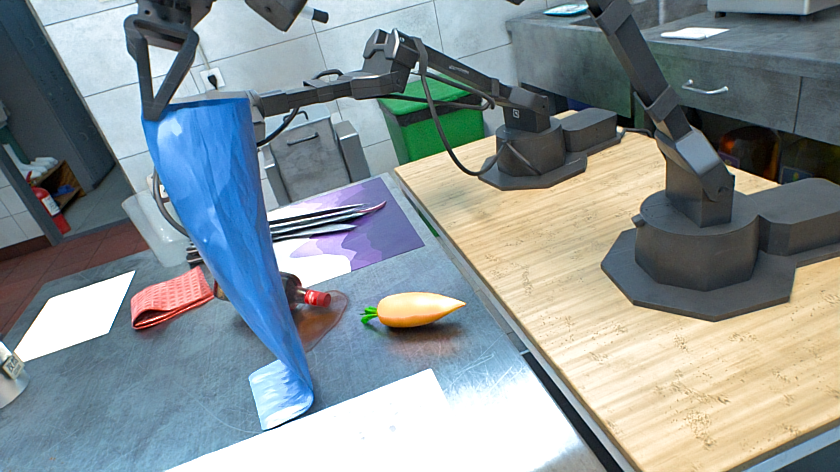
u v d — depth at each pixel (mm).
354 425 505
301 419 528
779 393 457
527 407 480
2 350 674
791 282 560
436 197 978
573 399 534
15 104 4319
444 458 450
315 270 794
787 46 1213
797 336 507
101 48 2177
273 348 508
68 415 624
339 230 898
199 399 595
